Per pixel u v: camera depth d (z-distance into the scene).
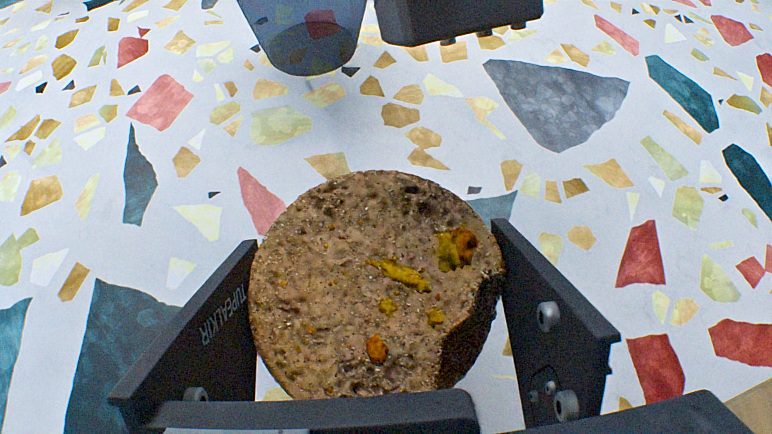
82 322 0.174
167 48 0.269
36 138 0.229
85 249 0.193
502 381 0.169
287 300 0.117
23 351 0.164
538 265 0.097
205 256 0.194
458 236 0.120
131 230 0.199
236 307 0.110
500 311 0.184
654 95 0.257
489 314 0.131
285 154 0.224
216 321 0.096
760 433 0.139
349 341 0.115
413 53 0.266
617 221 0.208
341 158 0.223
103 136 0.230
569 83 0.257
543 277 0.090
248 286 0.122
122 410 0.058
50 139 0.229
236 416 0.062
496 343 0.177
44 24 0.293
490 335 0.179
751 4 0.339
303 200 0.121
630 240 0.203
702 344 0.175
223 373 0.096
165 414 0.062
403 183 0.123
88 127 0.233
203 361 0.086
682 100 0.256
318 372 0.113
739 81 0.273
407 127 0.235
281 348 0.114
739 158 0.233
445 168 0.221
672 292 0.189
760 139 0.243
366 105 0.242
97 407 0.156
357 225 0.121
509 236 0.118
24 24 0.296
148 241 0.197
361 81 0.252
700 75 0.272
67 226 0.199
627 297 0.187
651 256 0.198
